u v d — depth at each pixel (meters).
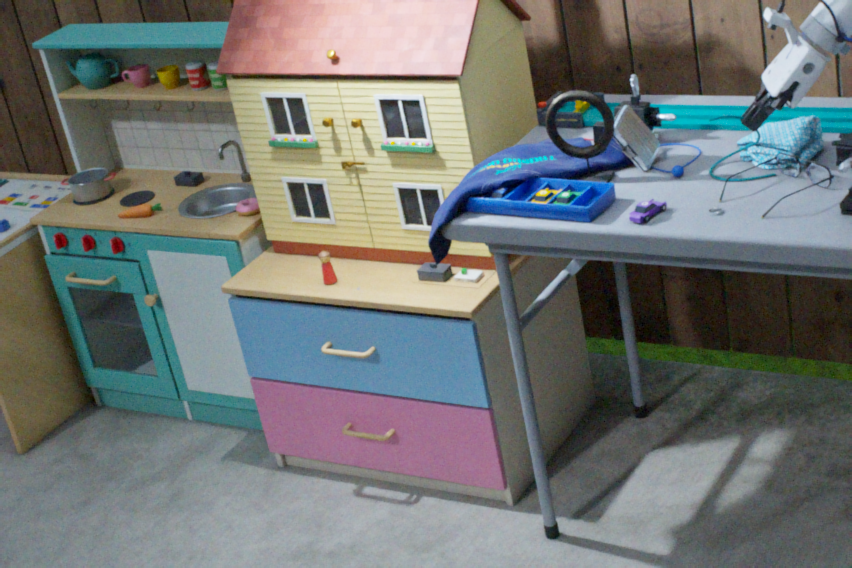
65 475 3.695
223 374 3.651
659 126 2.909
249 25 3.226
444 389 3.150
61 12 4.087
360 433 3.288
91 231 3.664
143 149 3.867
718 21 3.174
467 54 2.976
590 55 3.361
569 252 2.711
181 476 3.593
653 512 3.129
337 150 3.185
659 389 3.544
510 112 3.141
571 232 2.644
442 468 3.264
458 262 3.184
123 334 4.023
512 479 3.225
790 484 3.128
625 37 3.298
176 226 3.517
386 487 3.392
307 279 3.277
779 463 3.199
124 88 3.691
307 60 3.123
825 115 2.862
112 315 3.869
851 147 2.430
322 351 3.223
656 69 3.298
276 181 3.311
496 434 3.154
